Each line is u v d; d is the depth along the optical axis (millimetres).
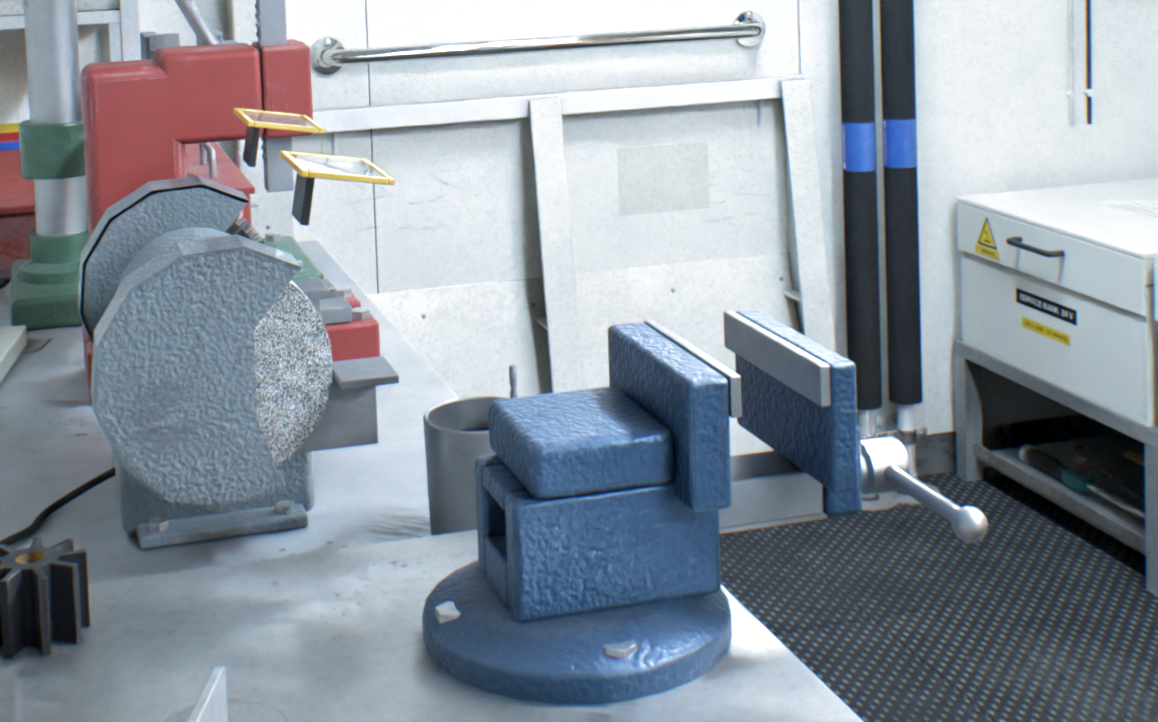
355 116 3313
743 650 903
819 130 3618
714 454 883
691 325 3519
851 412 903
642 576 902
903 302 3562
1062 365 3312
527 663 862
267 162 1614
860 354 3546
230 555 1168
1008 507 3515
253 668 905
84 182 1916
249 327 1138
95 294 1379
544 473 879
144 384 1122
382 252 3387
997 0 3711
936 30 3677
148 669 909
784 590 3149
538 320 3423
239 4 3215
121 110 1548
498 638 881
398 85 3378
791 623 3008
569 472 883
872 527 3437
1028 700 2694
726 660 892
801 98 3536
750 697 851
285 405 1160
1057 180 3774
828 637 2947
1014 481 3663
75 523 1241
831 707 837
